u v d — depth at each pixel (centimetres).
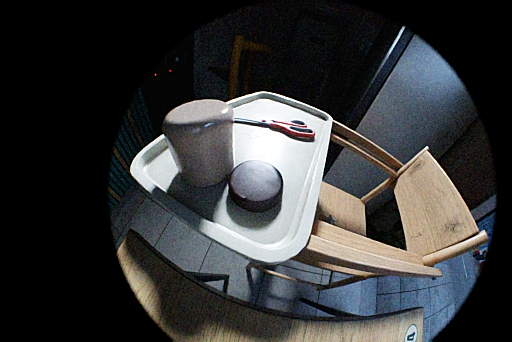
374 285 84.2
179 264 51.1
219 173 12.7
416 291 88.1
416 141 49.2
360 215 50.1
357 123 53.4
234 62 61.1
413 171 32.8
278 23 105.5
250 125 23.0
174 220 63.8
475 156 27.8
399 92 35.9
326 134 26.5
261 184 13.7
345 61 149.1
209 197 12.3
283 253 10.0
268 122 24.1
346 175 79.0
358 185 83.0
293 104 37.8
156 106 124.6
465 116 26.6
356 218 48.3
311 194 14.7
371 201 91.9
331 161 73.9
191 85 109.4
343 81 179.5
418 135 46.5
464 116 26.9
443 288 98.8
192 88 113.4
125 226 39.8
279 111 31.8
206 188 12.7
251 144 19.6
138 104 33.4
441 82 23.5
